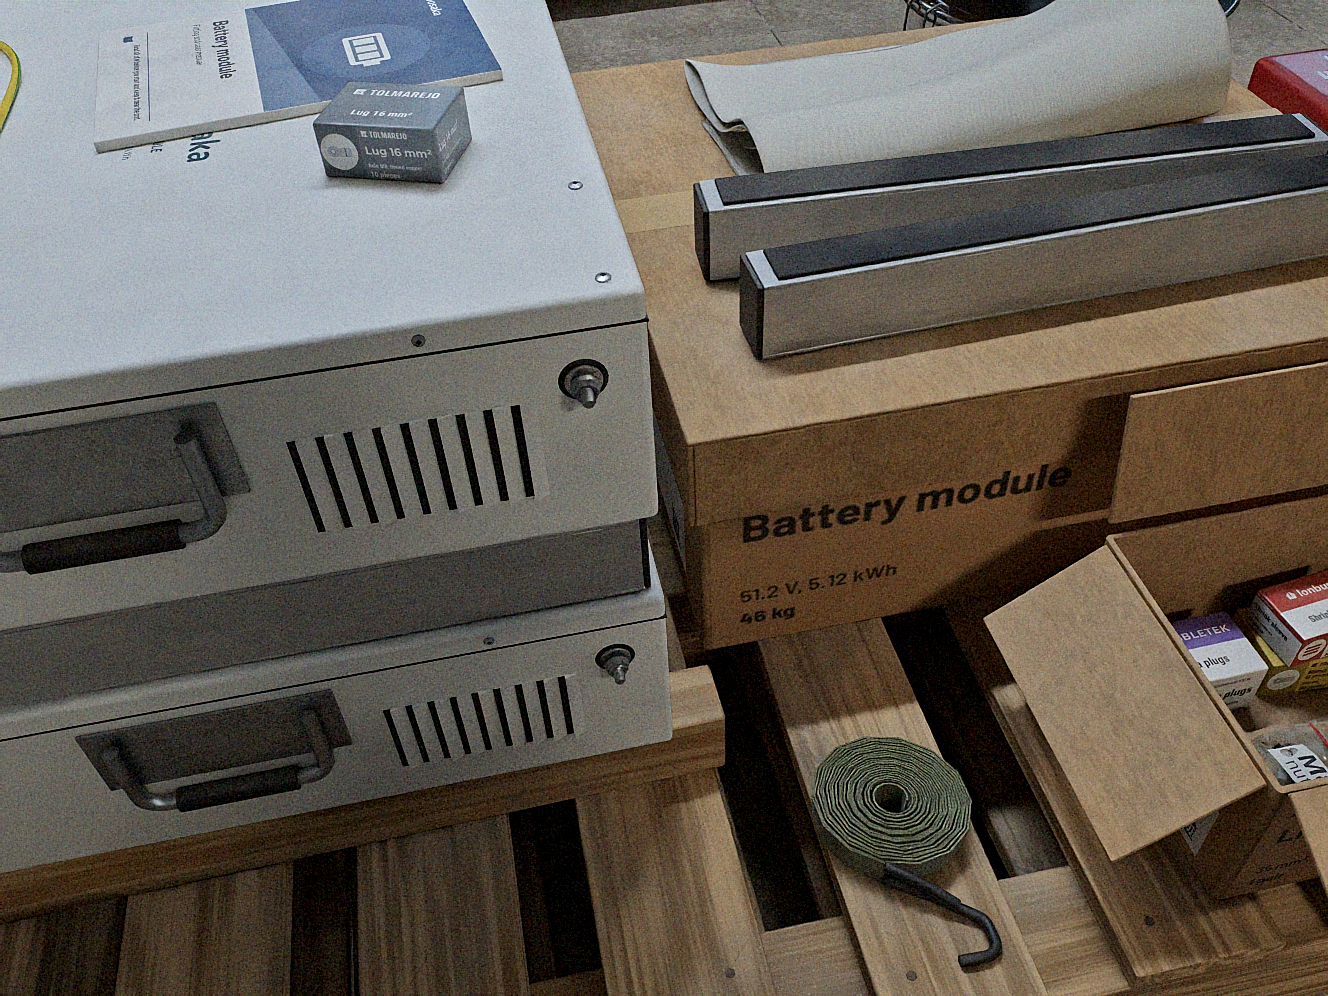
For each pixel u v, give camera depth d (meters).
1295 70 1.131
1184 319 0.735
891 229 0.714
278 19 0.679
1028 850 0.818
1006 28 0.995
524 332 0.475
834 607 0.816
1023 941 0.662
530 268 0.487
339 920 0.801
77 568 0.512
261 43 0.654
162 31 0.673
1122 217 0.714
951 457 0.722
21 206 0.542
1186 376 0.716
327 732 0.624
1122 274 0.741
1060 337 0.727
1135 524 0.822
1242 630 0.777
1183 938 0.660
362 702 0.616
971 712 0.904
